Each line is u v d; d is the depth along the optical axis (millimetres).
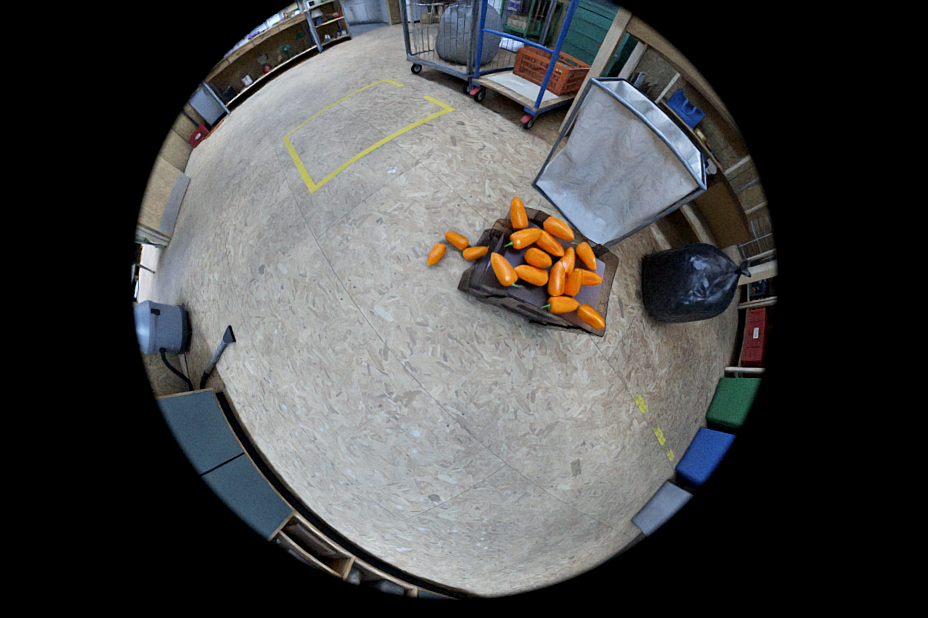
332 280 684
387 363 628
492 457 556
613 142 402
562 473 527
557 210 778
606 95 294
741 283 363
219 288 649
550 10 440
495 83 777
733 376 567
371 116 905
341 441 546
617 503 438
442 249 674
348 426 564
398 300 677
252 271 679
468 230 740
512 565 344
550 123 934
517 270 472
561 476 523
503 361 641
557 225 454
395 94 970
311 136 877
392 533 424
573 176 602
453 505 492
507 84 780
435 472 535
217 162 897
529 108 743
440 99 950
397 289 685
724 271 317
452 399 608
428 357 638
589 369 635
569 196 729
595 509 445
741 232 359
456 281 697
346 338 640
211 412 361
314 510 417
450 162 815
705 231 557
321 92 1036
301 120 934
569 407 601
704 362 620
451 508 487
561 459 546
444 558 376
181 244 700
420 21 1796
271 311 645
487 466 545
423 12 1644
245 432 489
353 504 462
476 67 706
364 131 870
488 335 659
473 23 467
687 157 342
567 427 581
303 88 1099
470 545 414
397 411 591
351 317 658
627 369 631
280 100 1074
